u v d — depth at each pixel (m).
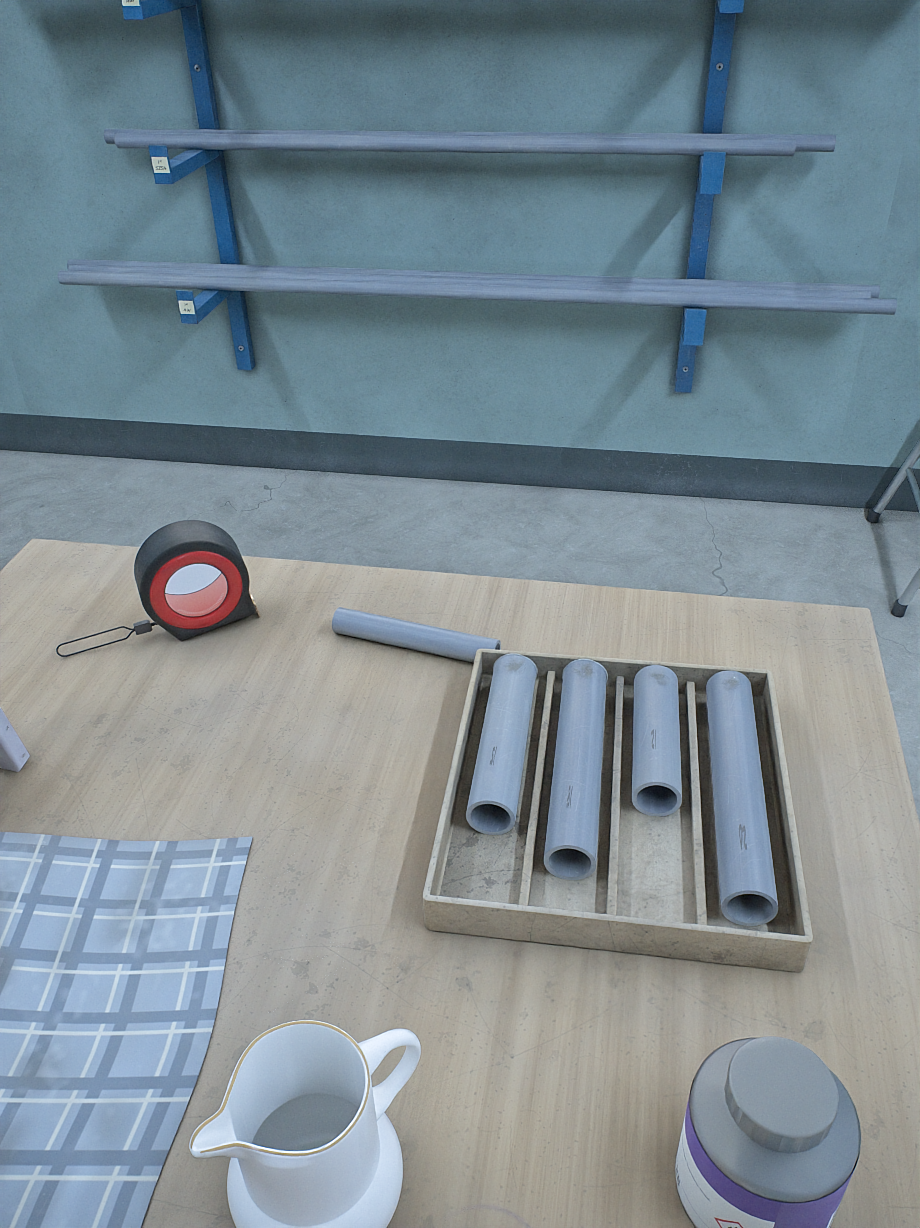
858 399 2.425
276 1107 0.479
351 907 0.626
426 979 0.584
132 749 0.746
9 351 2.795
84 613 0.887
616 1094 0.526
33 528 2.625
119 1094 0.532
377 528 2.575
